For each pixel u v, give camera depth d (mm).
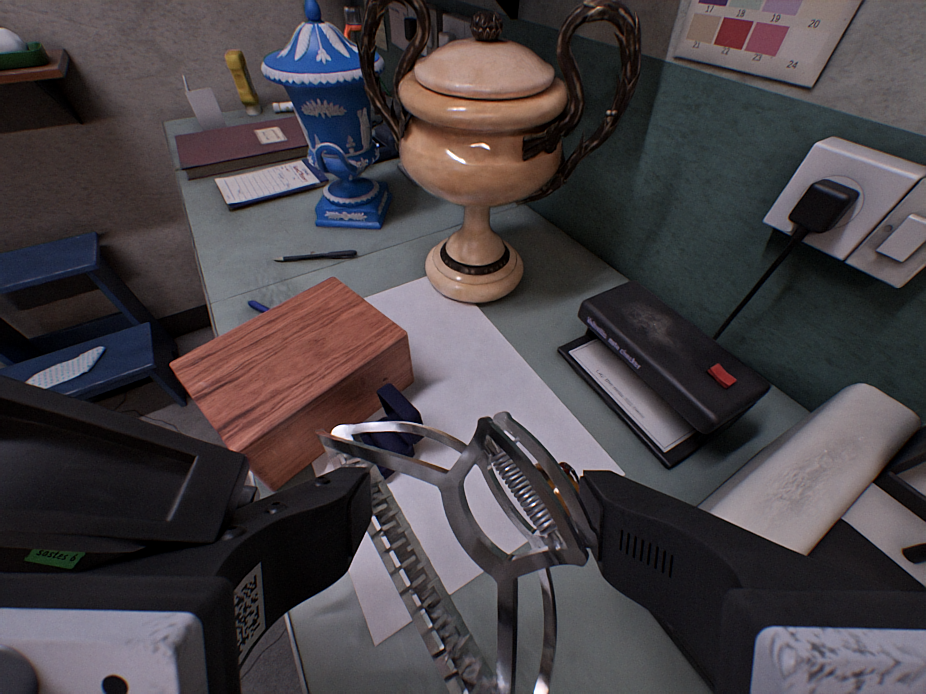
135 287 1357
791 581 64
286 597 87
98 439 74
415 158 439
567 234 738
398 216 768
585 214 679
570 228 725
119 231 1226
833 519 254
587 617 337
